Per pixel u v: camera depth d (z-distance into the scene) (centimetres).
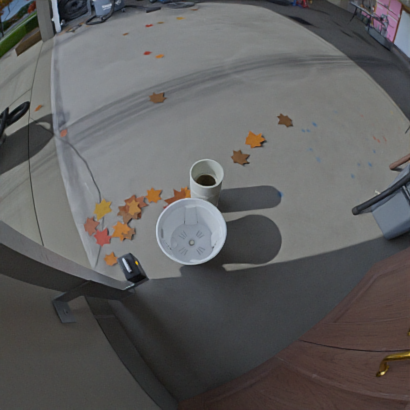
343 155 86.0
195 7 152.8
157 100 92.2
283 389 28.3
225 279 66.6
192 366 55.7
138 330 59.5
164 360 56.1
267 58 111.5
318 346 37.6
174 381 53.2
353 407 10.4
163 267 67.3
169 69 102.6
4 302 17.3
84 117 89.3
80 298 45.3
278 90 99.0
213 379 54.0
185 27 127.1
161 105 91.6
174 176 78.6
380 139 93.3
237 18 140.6
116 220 72.2
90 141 84.0
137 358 52.4
